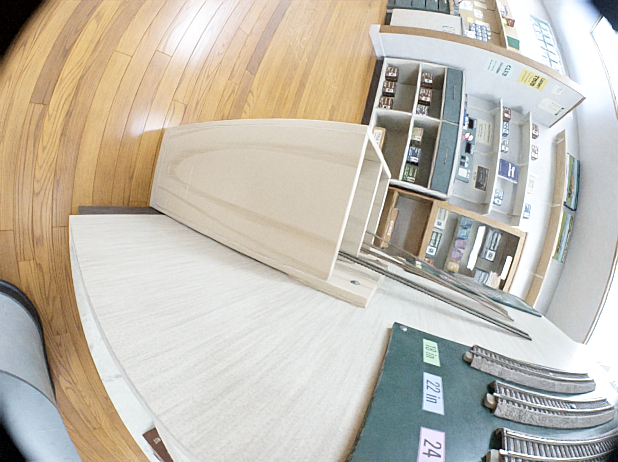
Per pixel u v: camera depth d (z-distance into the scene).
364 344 0.193
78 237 0.192
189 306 0.175
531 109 1.244
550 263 1.429
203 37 0.408
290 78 0.830
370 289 0.307
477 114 1.674
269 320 0.197
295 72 0.839
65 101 0.181
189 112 0.511
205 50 0.442
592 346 0.590
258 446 0.074
